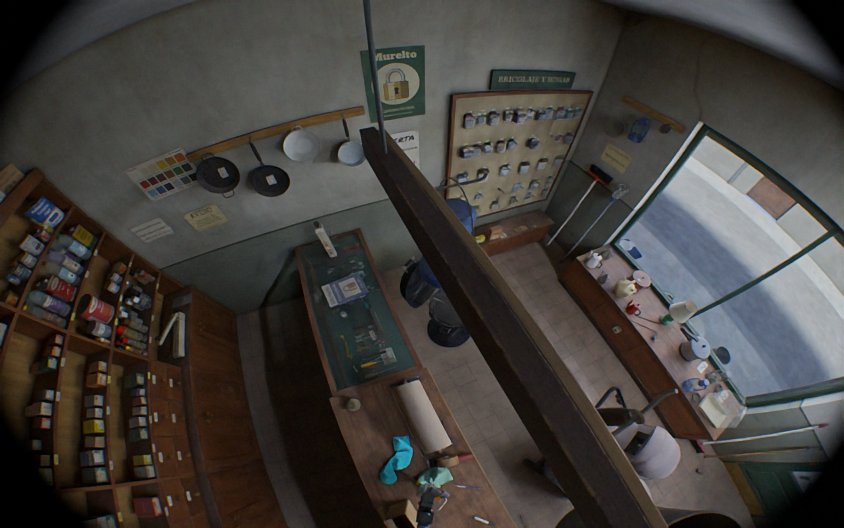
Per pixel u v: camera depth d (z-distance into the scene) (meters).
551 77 1.621
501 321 0.230
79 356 0.878
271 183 1.544
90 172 0.912
